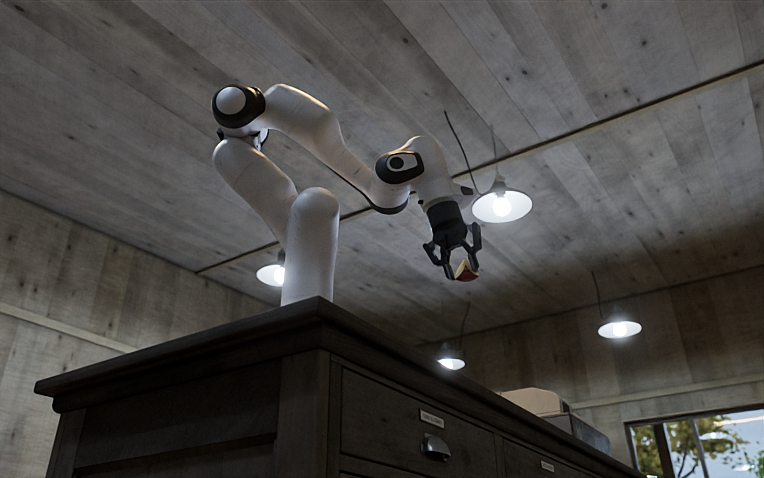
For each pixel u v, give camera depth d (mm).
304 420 891
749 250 5864
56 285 4664
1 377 4152
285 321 937
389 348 1045
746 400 5767
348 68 3549
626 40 3432
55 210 4800
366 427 972
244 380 994
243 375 1000
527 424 1505
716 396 5916
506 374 7197
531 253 5760
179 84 3617
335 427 908
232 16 3189
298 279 1318
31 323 4424
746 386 5813
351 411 951
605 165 4514
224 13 3170
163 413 1071
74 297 4759
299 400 911
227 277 5995
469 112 3931
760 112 4033
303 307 922
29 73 3497
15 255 4468
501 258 5830
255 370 989
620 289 6603
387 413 1032
